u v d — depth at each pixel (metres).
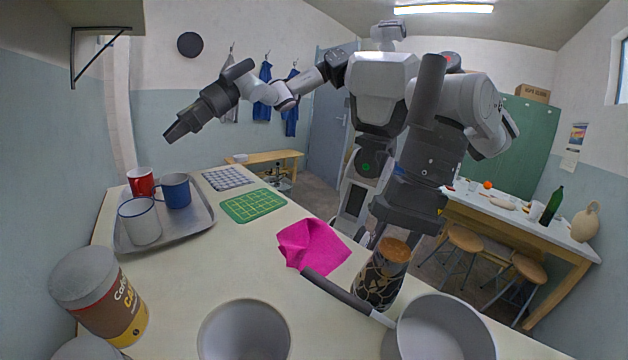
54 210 0.160
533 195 1.359
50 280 0.078
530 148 1.333
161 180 0.420
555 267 0.629
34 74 0.105
